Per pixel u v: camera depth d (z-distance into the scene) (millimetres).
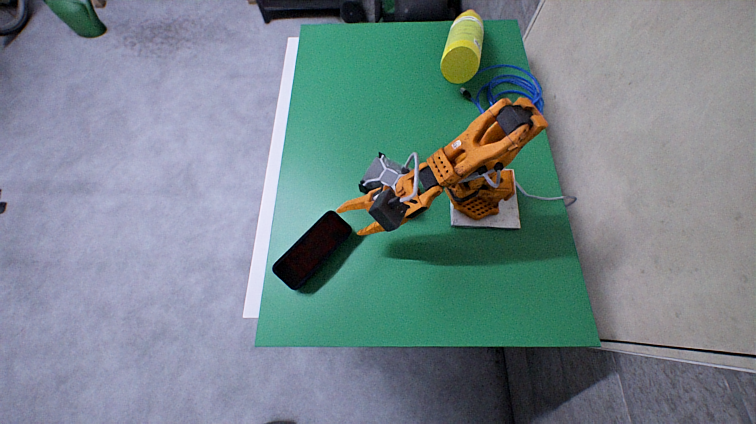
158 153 1483
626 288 541
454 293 515
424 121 655
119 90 1647
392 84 698
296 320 504
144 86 1654
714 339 396
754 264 353
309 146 637
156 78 1675
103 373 1114
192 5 1908
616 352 566
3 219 1365
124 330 1170
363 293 519
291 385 1085
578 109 671
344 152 630
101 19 1877
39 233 1335
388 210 357
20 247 1312
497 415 1036
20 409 1076
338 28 774
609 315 583
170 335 1160
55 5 1642
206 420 1050
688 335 430
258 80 1651
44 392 1095
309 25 781
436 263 536
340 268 536
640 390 512
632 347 527
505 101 348
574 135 686
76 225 1345
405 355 1114
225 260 1268
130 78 1679
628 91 533
